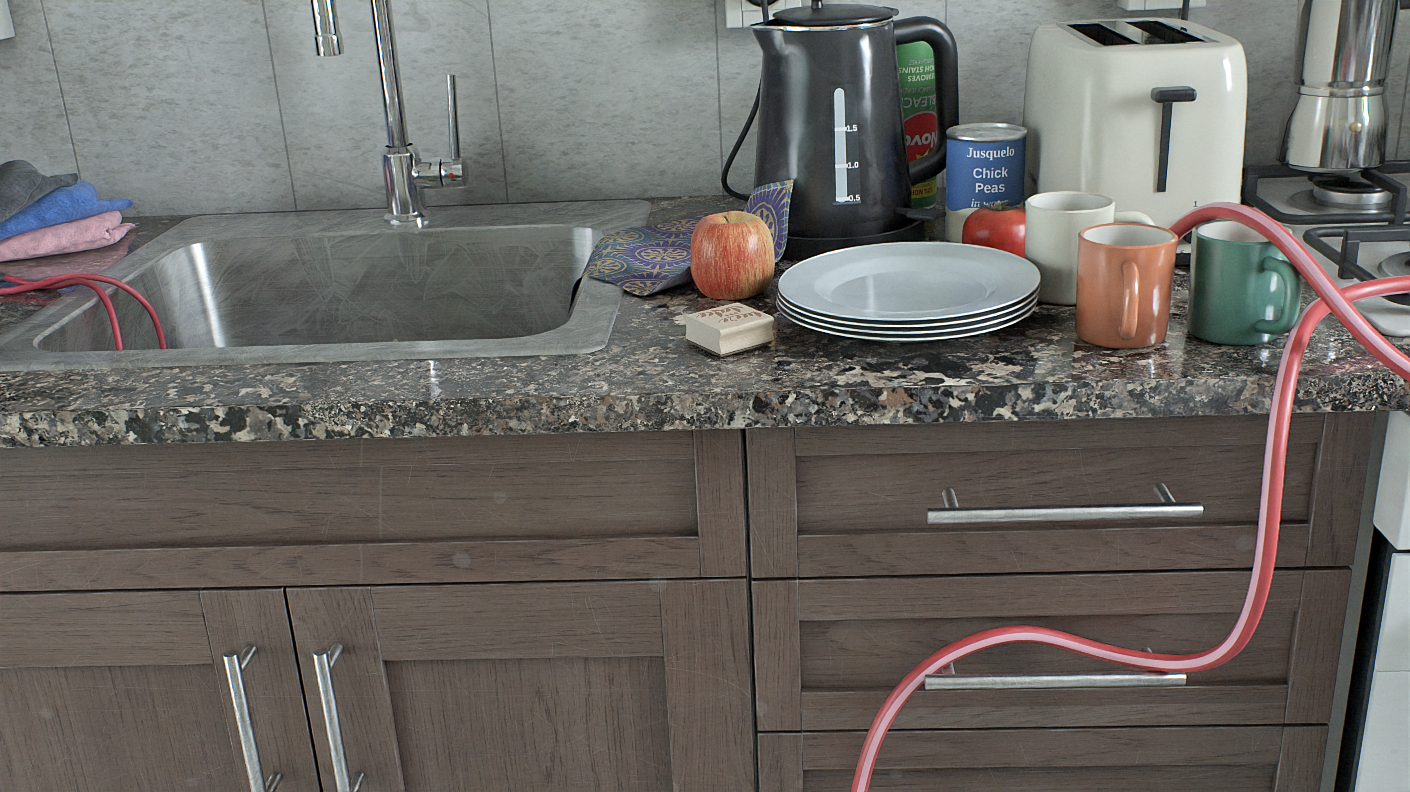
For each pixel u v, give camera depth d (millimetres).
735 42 1494
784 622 1095
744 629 1099
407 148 1469
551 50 1506
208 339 1487
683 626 1101
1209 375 963
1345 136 1292
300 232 1475
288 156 1563
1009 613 1083
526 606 1100
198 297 1473
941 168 1358
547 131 1539
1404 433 983
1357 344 1007
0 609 1123
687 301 1184
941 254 1164
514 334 1494
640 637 1106
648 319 1143
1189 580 1065
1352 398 961
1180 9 1461
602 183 1559
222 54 1523
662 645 1109
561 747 1160
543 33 1499
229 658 1079
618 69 1510
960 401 975
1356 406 963
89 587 1112
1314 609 1070
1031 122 1311
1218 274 999
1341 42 1268
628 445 1043
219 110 1547
